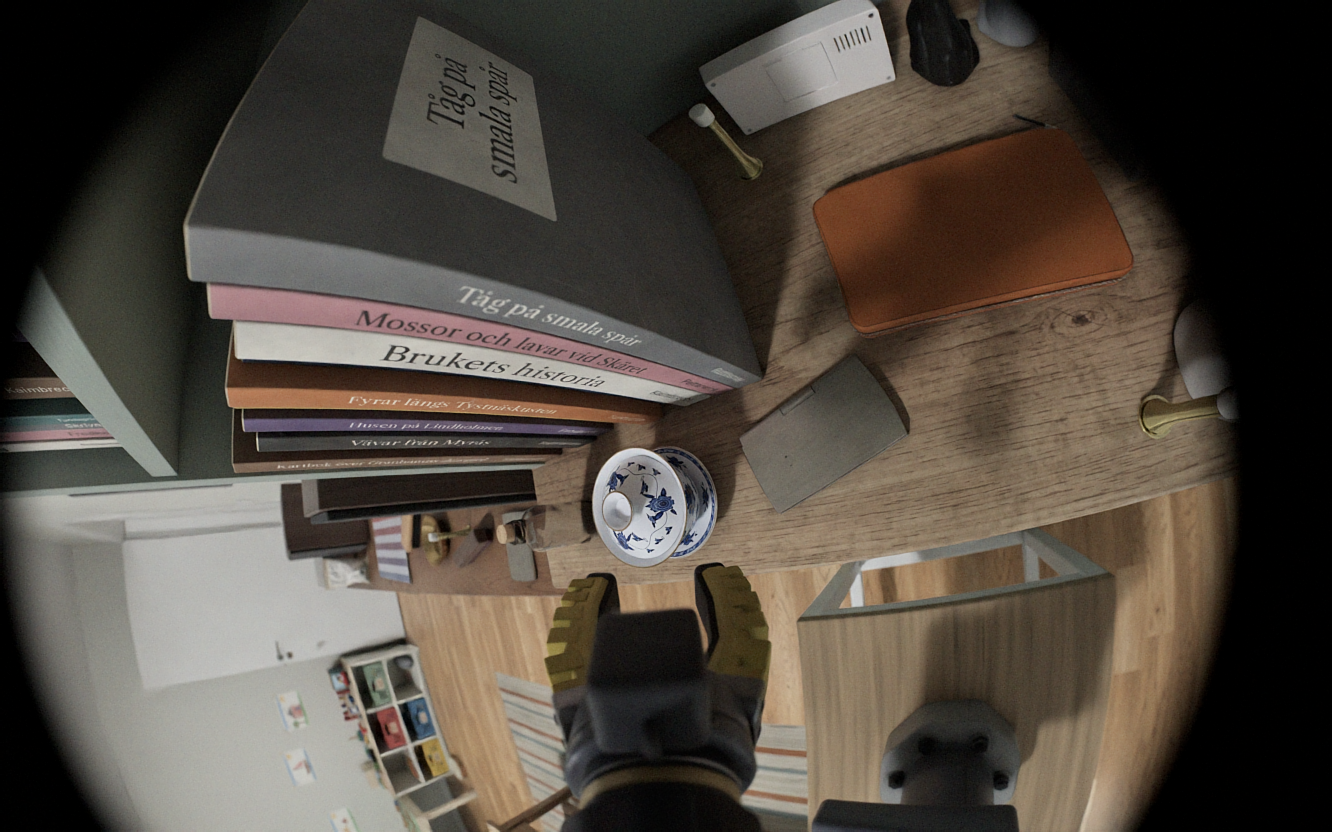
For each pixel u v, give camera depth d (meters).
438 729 2.552
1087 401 0.128
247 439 0.197
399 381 0.169
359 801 2.176
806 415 0.243
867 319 0.199
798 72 0.175
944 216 0.155
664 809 0.059
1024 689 0.256
